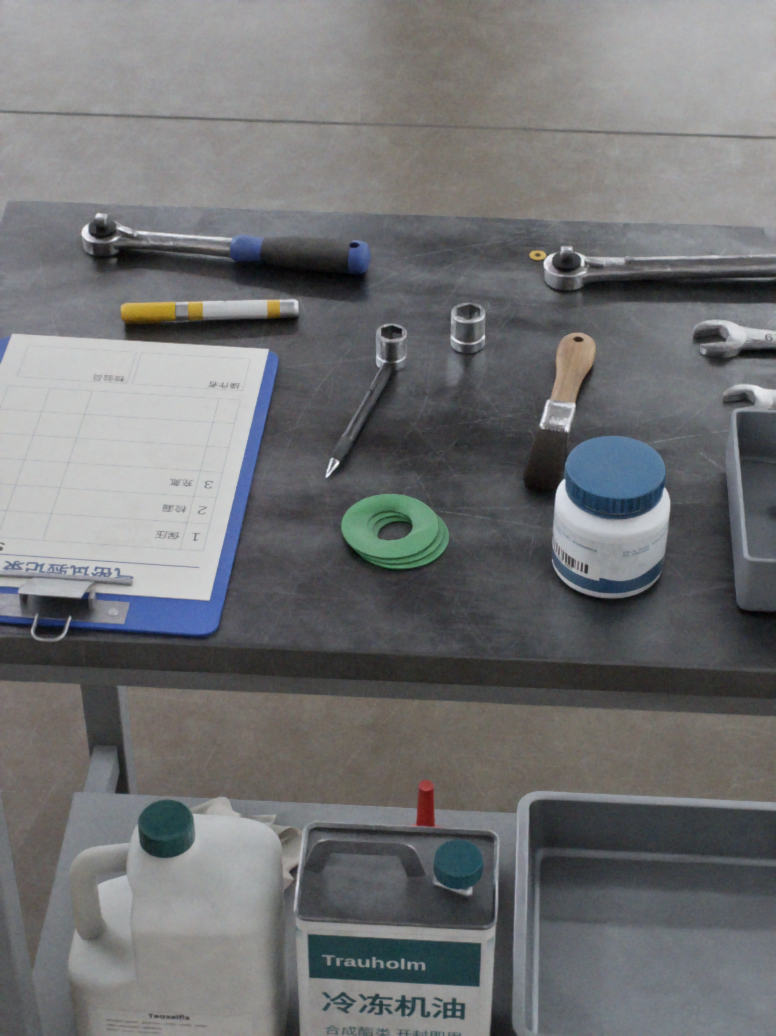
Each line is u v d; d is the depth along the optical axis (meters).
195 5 3.837
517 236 1.887
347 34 3.758
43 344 1.762
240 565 1.567
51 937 2.084
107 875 2.142
